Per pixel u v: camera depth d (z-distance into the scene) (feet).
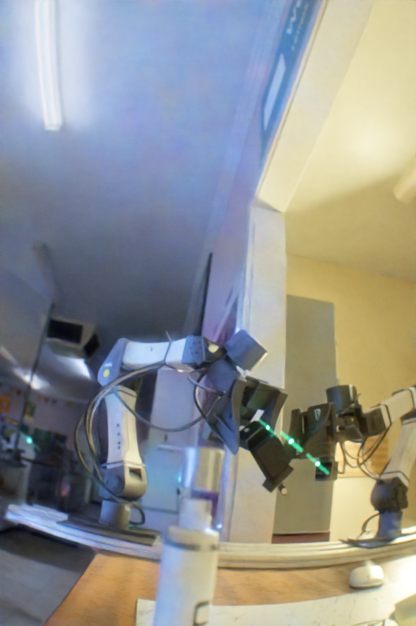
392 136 5.195
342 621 0.727
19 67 5.768
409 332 7.861
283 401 1.968
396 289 8.465
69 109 6.844
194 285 12.534
